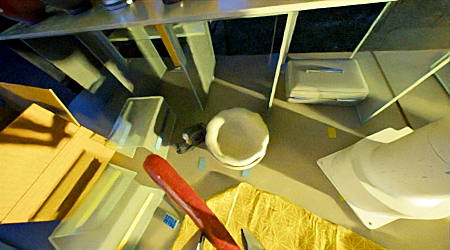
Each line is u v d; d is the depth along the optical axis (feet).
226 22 2.684
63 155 1.056
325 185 0.976
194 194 0.540
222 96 1.562
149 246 0.980
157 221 1.050
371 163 0.759
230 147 0.927
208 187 1.107
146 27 2.327
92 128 1.676
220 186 1.094
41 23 1.160
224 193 1.032
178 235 0.978
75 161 1.132
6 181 0.818
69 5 1.014
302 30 5.314
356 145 0.846
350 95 1.116
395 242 0.784
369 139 0.850
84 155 1.185
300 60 1.344
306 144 1.138
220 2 0.728
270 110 1.360
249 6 0.647
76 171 1.149
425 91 1.182
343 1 0.547
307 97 1.219
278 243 0.865
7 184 0.824
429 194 0.583
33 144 0.893
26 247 1.124
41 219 0.995
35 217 0.965
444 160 0.482
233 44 5.650
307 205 0.938
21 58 9.129
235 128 0.998
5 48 9.108
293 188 1.001
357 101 1.146
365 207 0.822
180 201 0.523
